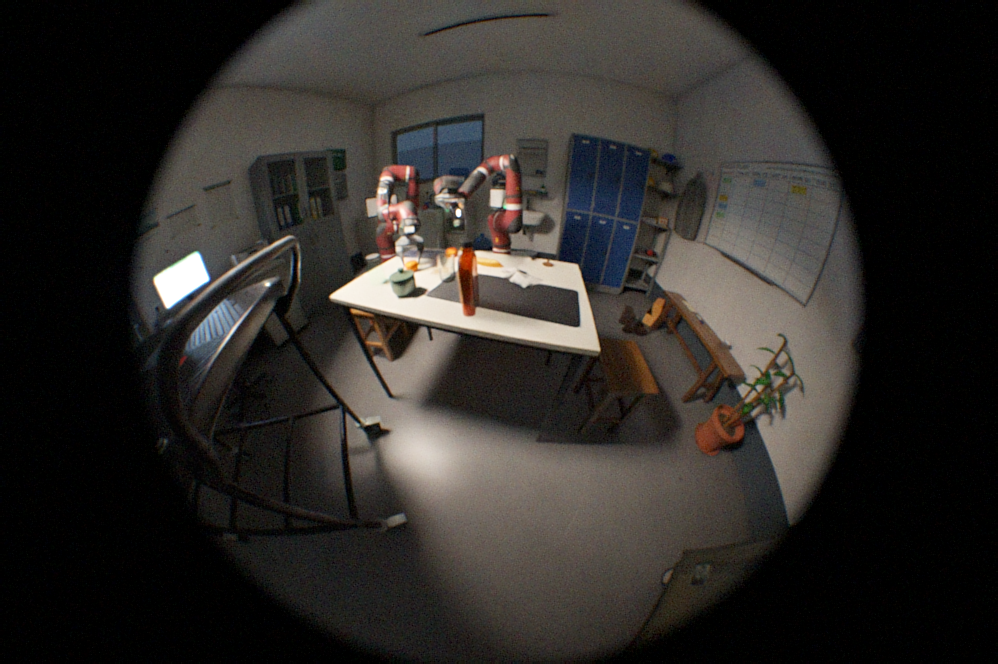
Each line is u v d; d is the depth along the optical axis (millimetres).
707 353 1114
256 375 938
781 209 370
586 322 568
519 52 1049
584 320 577
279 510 125
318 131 1347
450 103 1819
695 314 1206
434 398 1110
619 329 1726
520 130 1908
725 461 550
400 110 1927
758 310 646
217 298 97
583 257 2196
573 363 547
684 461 661
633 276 2539
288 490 307
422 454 815
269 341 1292
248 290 327
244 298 286
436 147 2294
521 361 1399
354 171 2180
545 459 822
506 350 1489
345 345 1409
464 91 1696
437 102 1825
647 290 2256
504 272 837
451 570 371
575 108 1584
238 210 837
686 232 1430
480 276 804
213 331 168
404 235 789
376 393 1085
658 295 2068
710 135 811
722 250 995
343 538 371
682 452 710
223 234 748
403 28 552
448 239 2591
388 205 818
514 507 626
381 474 687
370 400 1035
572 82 1384
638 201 1673
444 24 604
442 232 2532
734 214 807
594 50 811
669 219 1814
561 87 1460
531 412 1059
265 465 474
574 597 248
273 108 653
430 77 1469
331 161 1473
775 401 353
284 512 133
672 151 1479
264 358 1106
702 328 1044
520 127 1885
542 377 1278
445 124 2079
